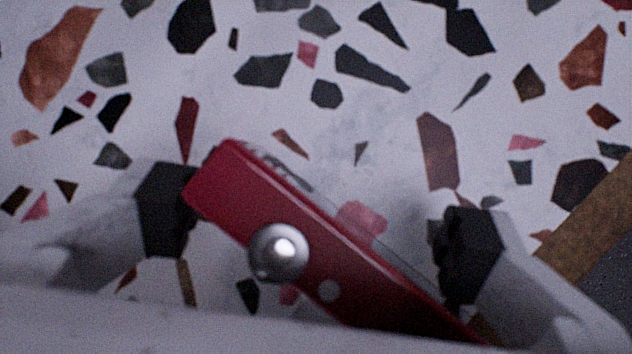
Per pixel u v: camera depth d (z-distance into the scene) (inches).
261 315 5.60
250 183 3.39
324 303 3.45
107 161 5.46
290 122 5.51
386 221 5.60
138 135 5.46
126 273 5.52
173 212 3.53
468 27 5.54
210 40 5.44
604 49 5.60
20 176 5.43
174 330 2.16
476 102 5.58
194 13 5.42
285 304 5.60
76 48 5.39
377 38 5.51
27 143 5.42
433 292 4.21
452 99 5.57
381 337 2.34
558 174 5.65
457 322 3.51
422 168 5.59
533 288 3.32
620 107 5.64
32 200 5.45
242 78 5.47
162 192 3.55
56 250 2.82
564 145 5.64
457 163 5.60
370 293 3.46
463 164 5.60
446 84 5.56
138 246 3.70
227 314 2.32
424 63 5.54
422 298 3.48
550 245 5.72
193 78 5.45
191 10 5.42
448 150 5.59
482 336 3.71
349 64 5.51
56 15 5.37
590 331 2.92
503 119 5.60
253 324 2.27
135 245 3.66
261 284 5.58
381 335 2.36
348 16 5.48
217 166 3.38
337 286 3.45
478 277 3.78
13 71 5.38
